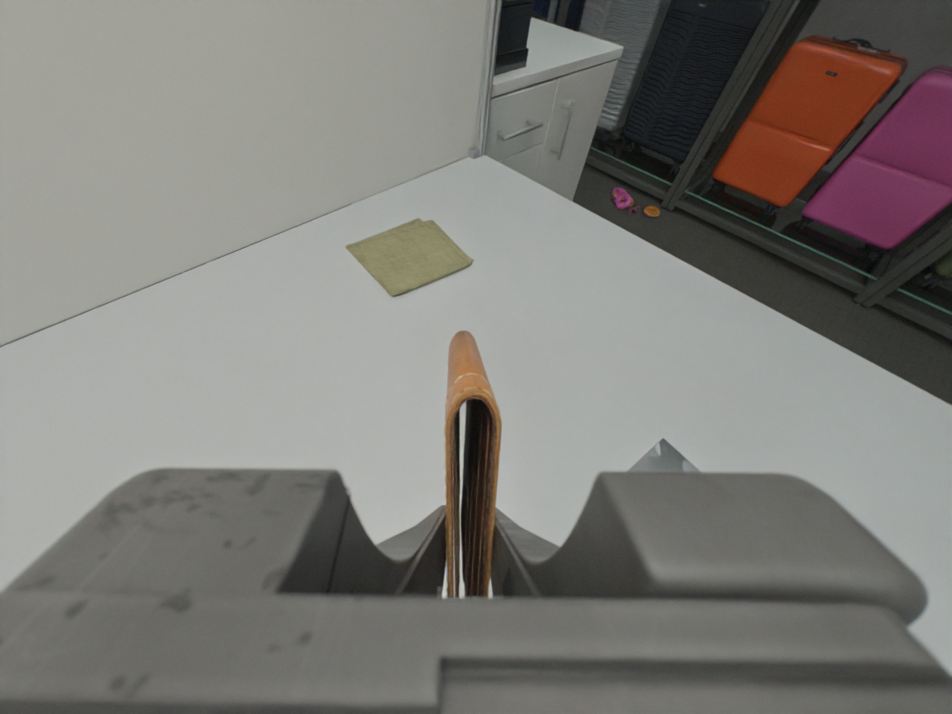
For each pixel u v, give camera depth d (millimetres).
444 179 772
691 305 591
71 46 360
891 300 1900
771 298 1985
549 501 393
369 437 423
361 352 493
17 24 332
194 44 419
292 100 522
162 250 523
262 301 536
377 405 448
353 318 528
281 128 534
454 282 587
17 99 357
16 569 328
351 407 444
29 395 426
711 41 1939
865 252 1990
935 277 1831
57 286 466
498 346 515
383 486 391
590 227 702
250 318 516
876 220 1863
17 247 419
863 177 1812
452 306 555
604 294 593
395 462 408
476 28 655
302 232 637
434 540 93
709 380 504
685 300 597
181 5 394
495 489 99
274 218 609
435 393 463
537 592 56
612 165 2775
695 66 2040
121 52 385
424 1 565
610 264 640
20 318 459
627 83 2327
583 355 515
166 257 532
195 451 400
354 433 425
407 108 656
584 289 597
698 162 2168
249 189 555
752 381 507
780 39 2005
